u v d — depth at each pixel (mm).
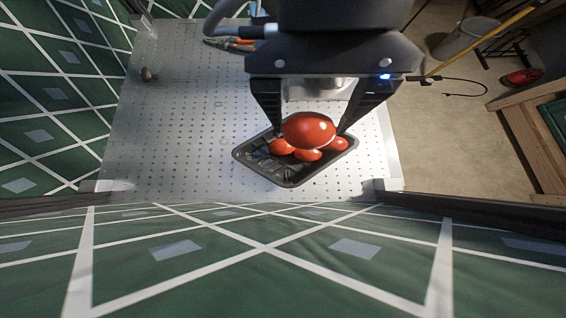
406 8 75
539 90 978
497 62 1338
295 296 75
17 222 209
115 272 95
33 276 92
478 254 115
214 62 478
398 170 393
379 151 403
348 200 372
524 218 158
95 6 389
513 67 1325
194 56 484
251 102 441
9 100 259
